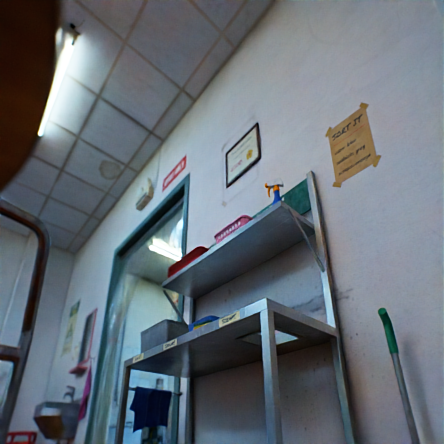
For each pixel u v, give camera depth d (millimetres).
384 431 1023
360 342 1159
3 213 774
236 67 2533
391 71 1371
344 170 1422
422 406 963
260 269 1683
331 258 1354
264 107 2065
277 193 1509
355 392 1126
